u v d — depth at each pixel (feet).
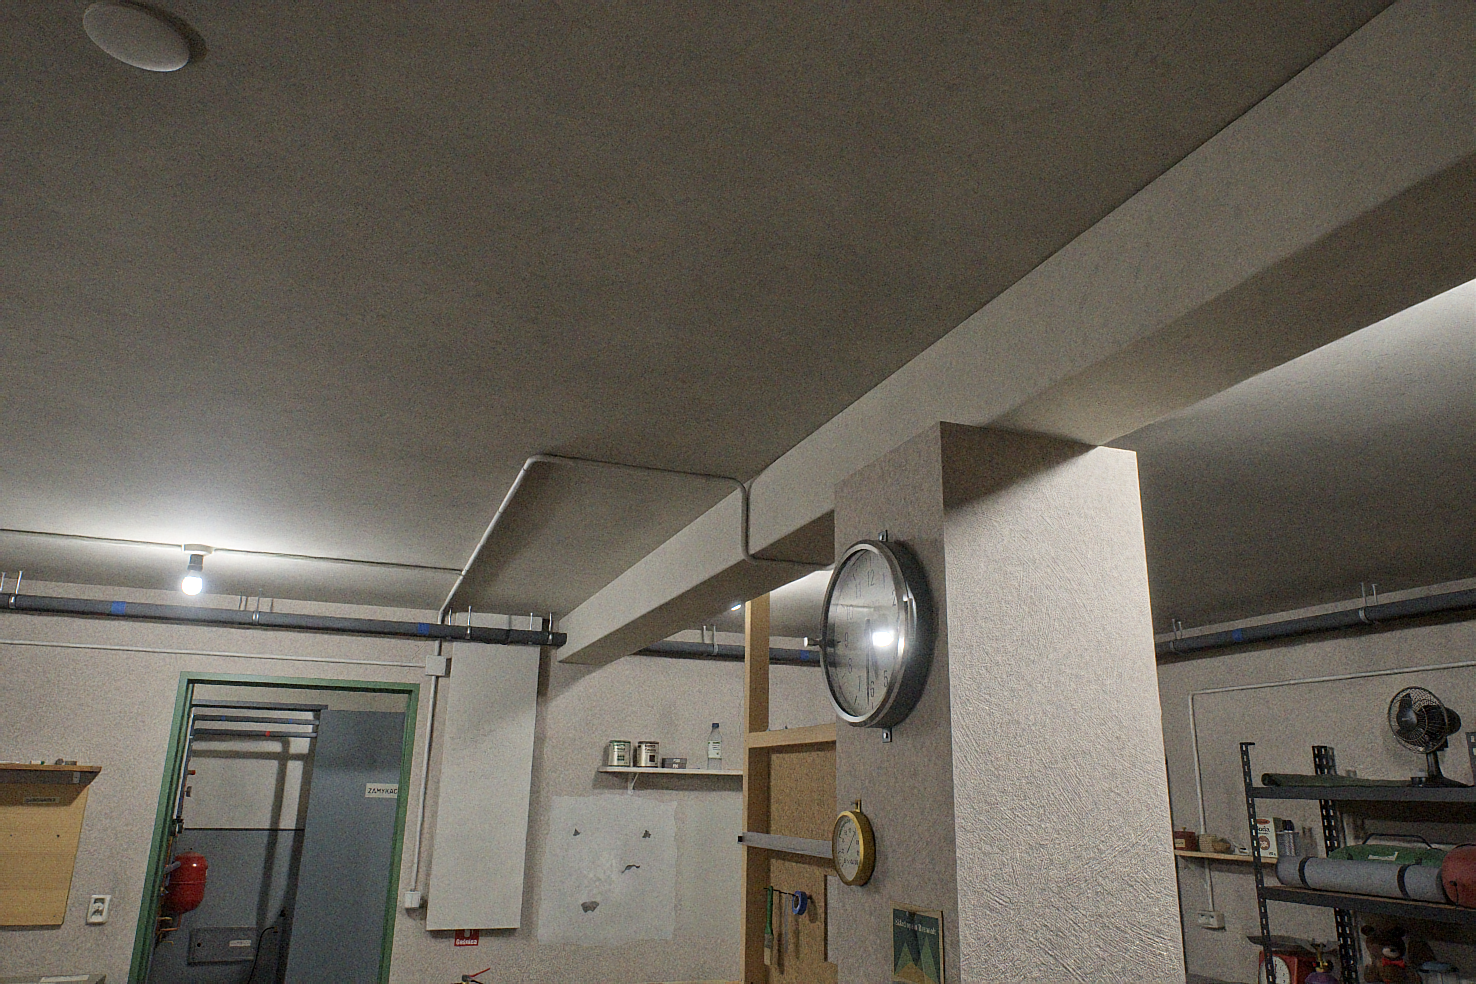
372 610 15.033
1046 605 5.199
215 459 8.332
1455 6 3.111
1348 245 3.532
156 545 11.284
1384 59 3.321
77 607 13.089
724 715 16.498
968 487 5.218
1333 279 3.763
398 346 6.107
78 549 11.726
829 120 3.973
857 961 5.410
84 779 13.265
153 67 3.724
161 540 11.199
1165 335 4.245
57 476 8.895
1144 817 5.077
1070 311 4.719
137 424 7.547
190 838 26.909
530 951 14.594
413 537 10.823
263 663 14.347
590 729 15.695
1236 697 14.585
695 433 7.490
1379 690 12.568
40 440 7.952
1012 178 4.321
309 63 3.719
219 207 4.665
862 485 6.014
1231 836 14.386
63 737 13.302
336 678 14.626
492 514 9.841
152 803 13.458
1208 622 14.966
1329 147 3.482
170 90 3.880
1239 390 6.499
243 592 14.114
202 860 26.002
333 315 5.720
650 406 6.980
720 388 6.643
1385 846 11.681
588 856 15.187
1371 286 3.808
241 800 27.543
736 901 15.780
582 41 3.580
